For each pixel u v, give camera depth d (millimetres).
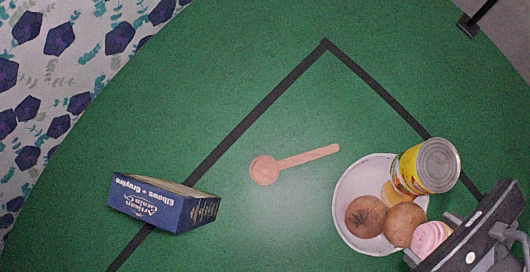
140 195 318
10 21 250
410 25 592
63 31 368
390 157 472
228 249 505
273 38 583
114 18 455
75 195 521
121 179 321
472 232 176
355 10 598
